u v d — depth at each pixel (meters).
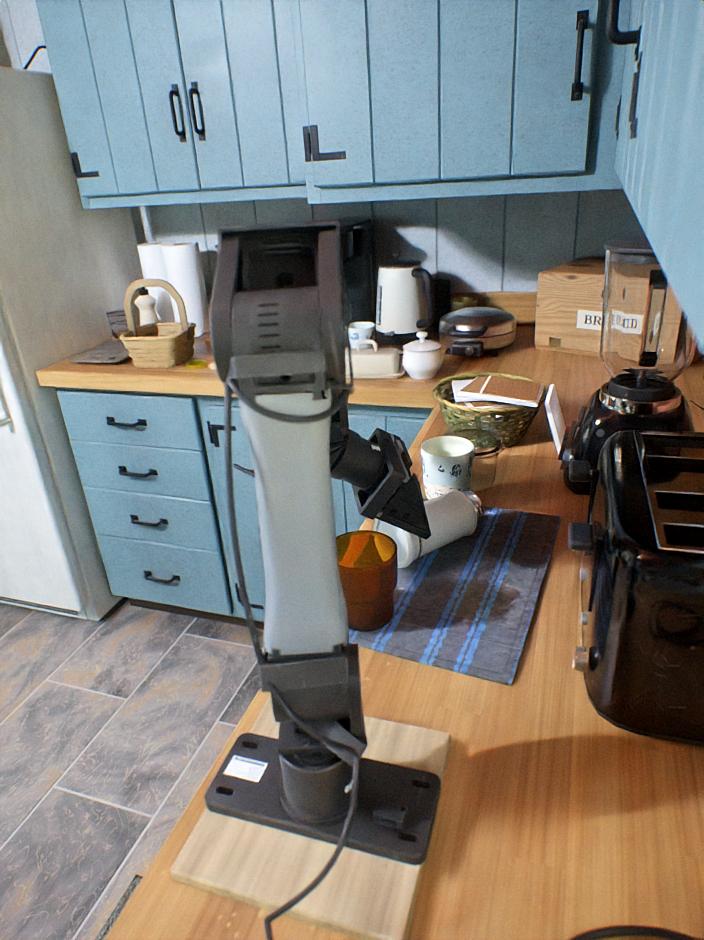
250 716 0.638
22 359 1.816
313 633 0.467
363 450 0.748
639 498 0.597
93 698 1.930
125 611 2.304
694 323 0.173
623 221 1.772
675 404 0.933
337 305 0.418
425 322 1.803
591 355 1.637
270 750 0.573
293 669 0.466
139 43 1.667
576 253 1.845
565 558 0.847
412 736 0.589
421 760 0.565
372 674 0.680
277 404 0.429
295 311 0.418
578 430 0.988
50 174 1.852
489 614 0.748
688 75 0.232
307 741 0.501
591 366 1.563
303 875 0.481
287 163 1.677
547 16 1.134
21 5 2.062
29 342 1.832
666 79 0.315
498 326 1.654
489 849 0.502
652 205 0.329
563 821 0.519
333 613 0.468
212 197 1.803
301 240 0.481
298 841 0.505
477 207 1.878
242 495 1.824
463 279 1.978
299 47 1.304
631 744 0.580
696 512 0.567
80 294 2.001
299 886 0.474
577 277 1.575
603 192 1.758
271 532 0.454
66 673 2.035
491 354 1.686
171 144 1.754
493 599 0.772
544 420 1.276
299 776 0.490
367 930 0.444
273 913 0.440
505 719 0.615
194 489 1.874
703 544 0.554
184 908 0.476
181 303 1.771
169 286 1.756
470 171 1.280
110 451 1.918
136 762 1.710
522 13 1.144
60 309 1.930
